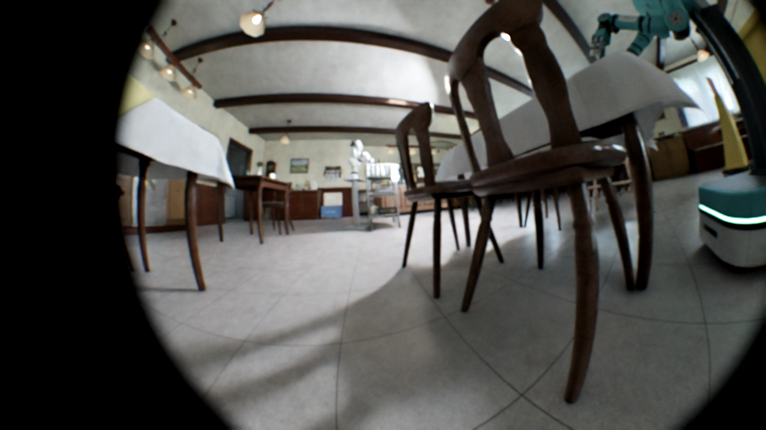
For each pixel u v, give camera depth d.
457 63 0.369
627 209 1.044
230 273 0.269
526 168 0.249
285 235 1.373
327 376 0.116
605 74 0.301
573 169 0.206
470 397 0.125
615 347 0.126
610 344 0.141
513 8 0.220
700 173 0.985
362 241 1.408
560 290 0.413
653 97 0.190
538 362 0.178
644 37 0.341
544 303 0.374
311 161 4.043
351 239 1.477
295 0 0.677
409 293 0.537
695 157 1.132
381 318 0.369
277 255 0.718
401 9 1.331
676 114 1.576
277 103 2.087
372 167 2.073
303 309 0.310
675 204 0.624
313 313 0.310
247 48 0.760
